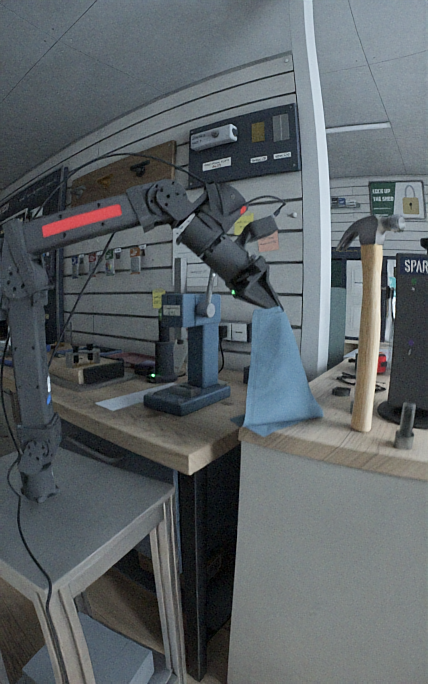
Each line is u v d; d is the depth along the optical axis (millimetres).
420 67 1325
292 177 1014
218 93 1124
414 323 509
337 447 465
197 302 804
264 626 577
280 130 985
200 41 1320
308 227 1007
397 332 527
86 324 1716
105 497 549
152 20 1154
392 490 421
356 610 455
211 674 756
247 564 585
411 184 2975
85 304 1706
